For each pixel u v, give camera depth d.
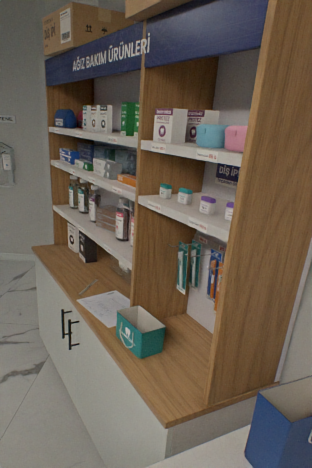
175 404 0.982
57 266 1.836
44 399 1.934
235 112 1.055
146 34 0.961
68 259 1.932
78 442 1.688
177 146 0.916
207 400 0.971
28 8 2.839
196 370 1.118
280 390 0.849
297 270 0.922
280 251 0.864
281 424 0.759
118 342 1.237
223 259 1.196
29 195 3.447
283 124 0.717
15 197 3.465
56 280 1.701
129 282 1.691
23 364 2.195
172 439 0.973
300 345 1.026
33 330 2.541
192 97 1.090
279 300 0.938
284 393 0.860
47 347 2.180
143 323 1.272
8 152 3.219
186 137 1.073
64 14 1.386
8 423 1.774
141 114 1.044
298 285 0.948
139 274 1.263
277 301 0.936
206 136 0.867
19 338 2.445
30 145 3.259
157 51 0.929
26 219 3.548
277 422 0.770
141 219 1.178
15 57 2.982
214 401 0.985
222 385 0.973
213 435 1.049
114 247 1.412
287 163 0.763
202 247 1.285
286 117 0.714
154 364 1.136
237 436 0.956
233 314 0.879
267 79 0.661
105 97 1.790
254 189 0.751
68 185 2.033
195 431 1.001
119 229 1.463
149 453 1.073
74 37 1.365
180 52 0.849
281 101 0.694
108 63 1.176
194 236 1.302
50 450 1.642
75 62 1.419
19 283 3.231
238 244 0.794
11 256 3.711
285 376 1.092
